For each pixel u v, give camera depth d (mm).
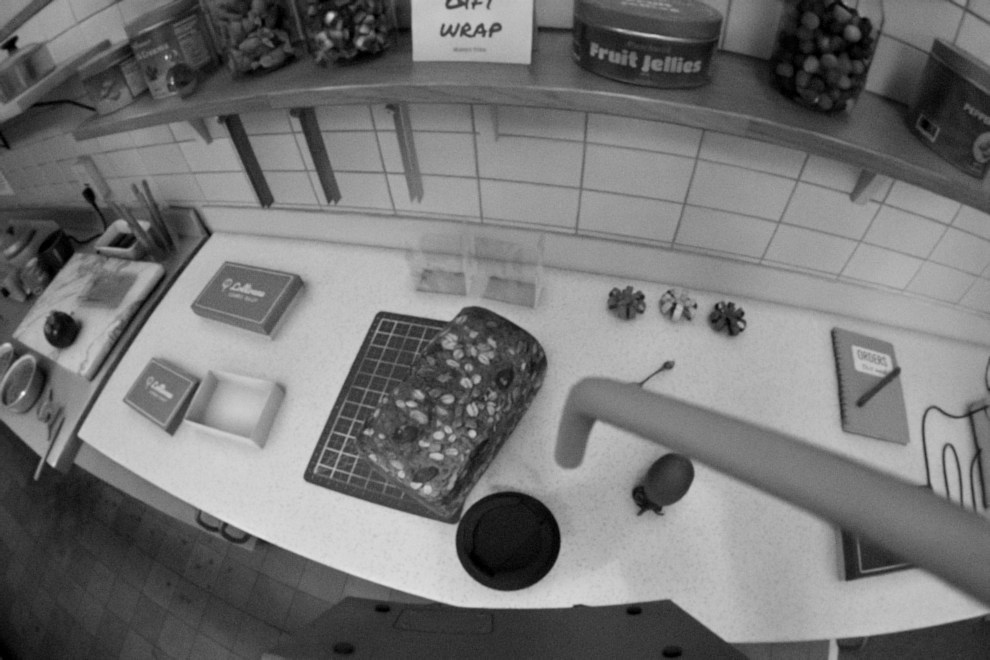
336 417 607
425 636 124
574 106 349
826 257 585
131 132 725
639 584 442
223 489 542
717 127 324
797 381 583
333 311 734
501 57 381
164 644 1039
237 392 641
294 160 714
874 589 371
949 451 458
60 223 1050
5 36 517
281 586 1210
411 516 517
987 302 500
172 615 1112
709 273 675
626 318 684
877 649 841
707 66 328
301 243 855
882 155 279
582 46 352
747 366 610
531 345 531
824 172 483
